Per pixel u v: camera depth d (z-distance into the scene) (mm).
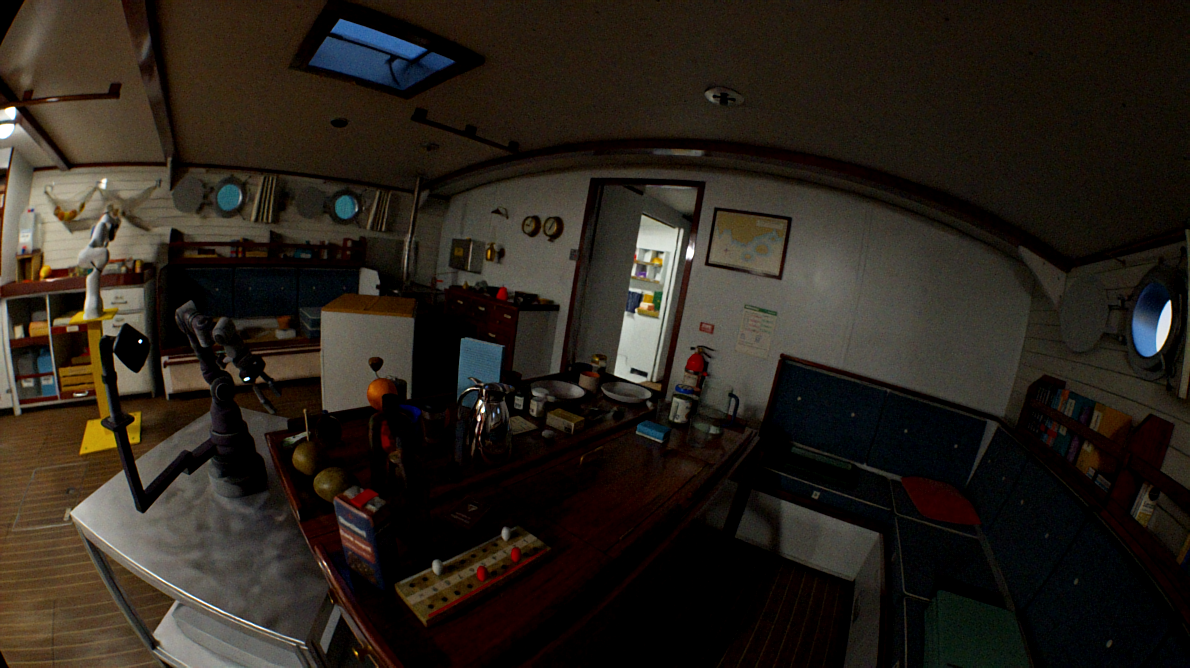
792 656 1089
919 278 1706
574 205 2987
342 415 897
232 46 735
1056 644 345
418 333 3375
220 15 521
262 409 2026
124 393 1269
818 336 2071
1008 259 1369
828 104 1061
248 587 409
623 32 987
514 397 1246
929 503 1299
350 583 435
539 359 3105
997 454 1293
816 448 2003
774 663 1062
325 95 1440
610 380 1667
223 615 331
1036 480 869
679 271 4488
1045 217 814
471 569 524
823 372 2011
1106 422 483
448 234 3999
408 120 1959
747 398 2341
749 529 1788
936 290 1653
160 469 515
